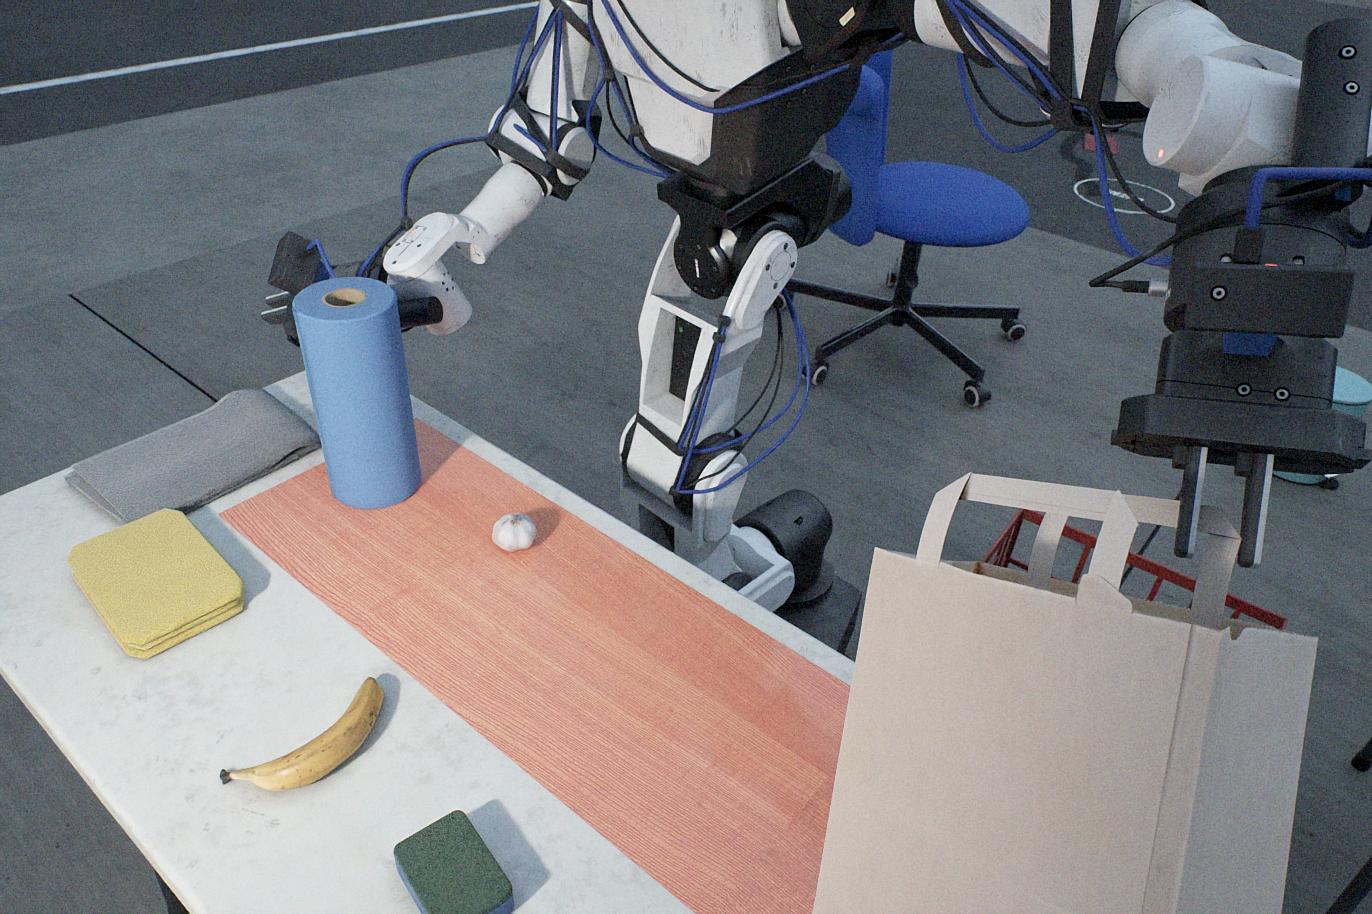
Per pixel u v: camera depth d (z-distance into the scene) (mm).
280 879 797
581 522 1188
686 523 1501
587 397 2781
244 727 918
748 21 999
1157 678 439
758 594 1700
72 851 1579
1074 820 461
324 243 3536
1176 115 559
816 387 2895
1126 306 3466
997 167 4645
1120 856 441
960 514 2431
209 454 1224
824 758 923
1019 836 486
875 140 2532
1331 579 2303
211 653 989
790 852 841
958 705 527
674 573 1124
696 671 1003
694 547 1487
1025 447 2693
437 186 4054
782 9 1004
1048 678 483
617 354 2991
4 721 1776
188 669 971
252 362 2839
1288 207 516
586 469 2500
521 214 1278
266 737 910
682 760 912
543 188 1298
